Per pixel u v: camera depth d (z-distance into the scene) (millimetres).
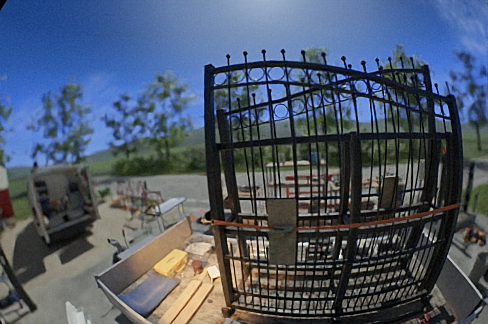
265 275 1392
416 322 316
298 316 809
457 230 1253
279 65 814
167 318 804
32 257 1028
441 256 480
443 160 1614
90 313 843
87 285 1301
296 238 826
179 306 952
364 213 954
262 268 1429
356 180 748
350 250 761
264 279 1336
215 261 1667
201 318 887
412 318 401
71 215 2484
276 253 837
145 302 905
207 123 935
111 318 941
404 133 665
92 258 2010
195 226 3809
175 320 800
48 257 1386
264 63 816
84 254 2042
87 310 860
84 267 1673
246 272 1405
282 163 3453
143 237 3173
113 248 2538
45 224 1419
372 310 638
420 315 373
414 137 641
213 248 1912
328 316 742
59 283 987
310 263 804
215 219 949
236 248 1904
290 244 819
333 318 698
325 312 761
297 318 838
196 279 1360
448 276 404
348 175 934
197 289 1201
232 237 3231
